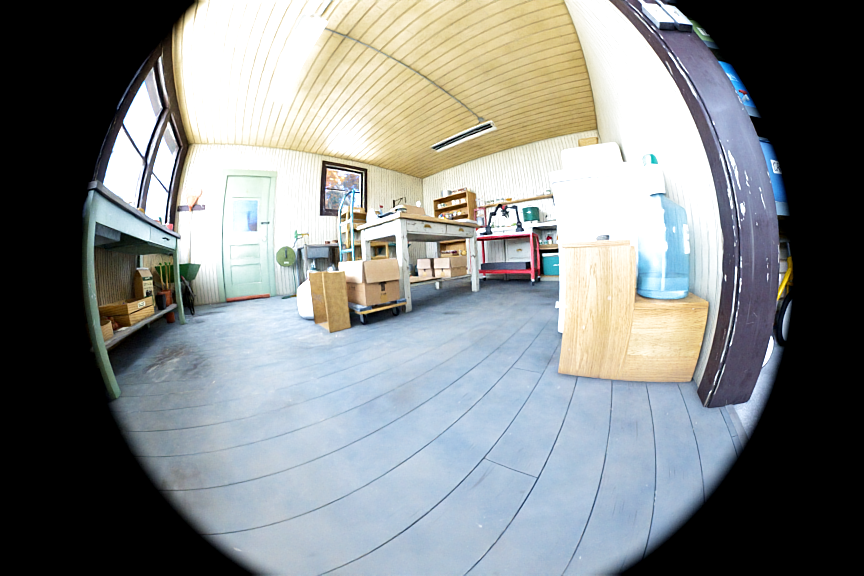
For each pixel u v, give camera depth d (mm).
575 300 617
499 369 762
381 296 1525
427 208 5470
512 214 3964
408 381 724
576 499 172
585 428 355
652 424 251
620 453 229
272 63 1082
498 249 3607
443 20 1059
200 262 1904
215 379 499
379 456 361
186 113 915
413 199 5281
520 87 1999
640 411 317
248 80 1129
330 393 613
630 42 289
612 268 526
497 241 3606
